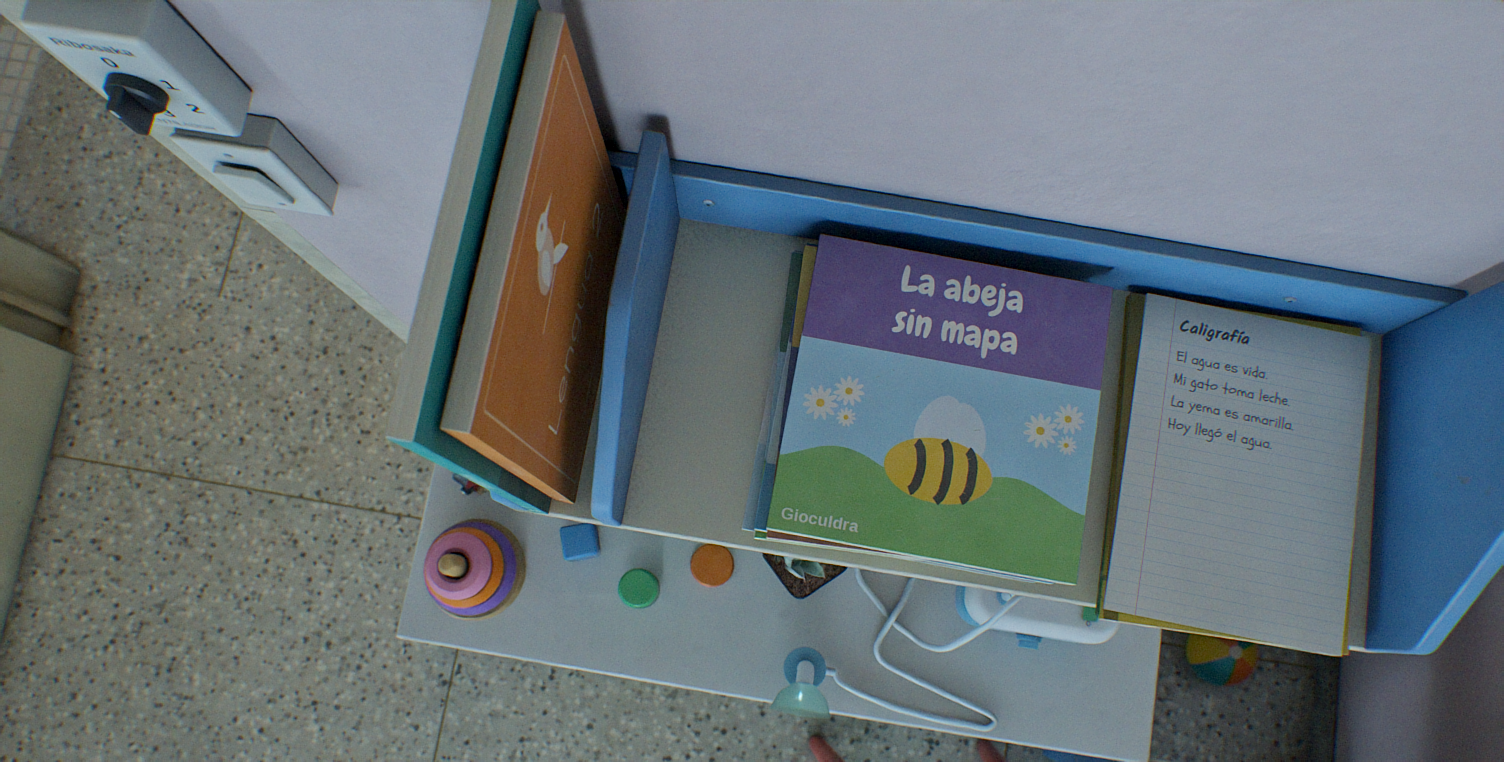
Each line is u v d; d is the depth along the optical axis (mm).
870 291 693
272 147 715
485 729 1847
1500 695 1410
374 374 1967
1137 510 692
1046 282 695
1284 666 1883
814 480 668
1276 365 712
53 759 1828
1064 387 682
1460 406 634
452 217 440
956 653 1177
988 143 587
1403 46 439
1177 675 1878
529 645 1173
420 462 1936
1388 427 708
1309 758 1850
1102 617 680
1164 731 1859
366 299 1186
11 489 1839
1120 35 467
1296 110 500
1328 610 681
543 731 1848
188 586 1888
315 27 582
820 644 1177
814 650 1132
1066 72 503
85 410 1948
